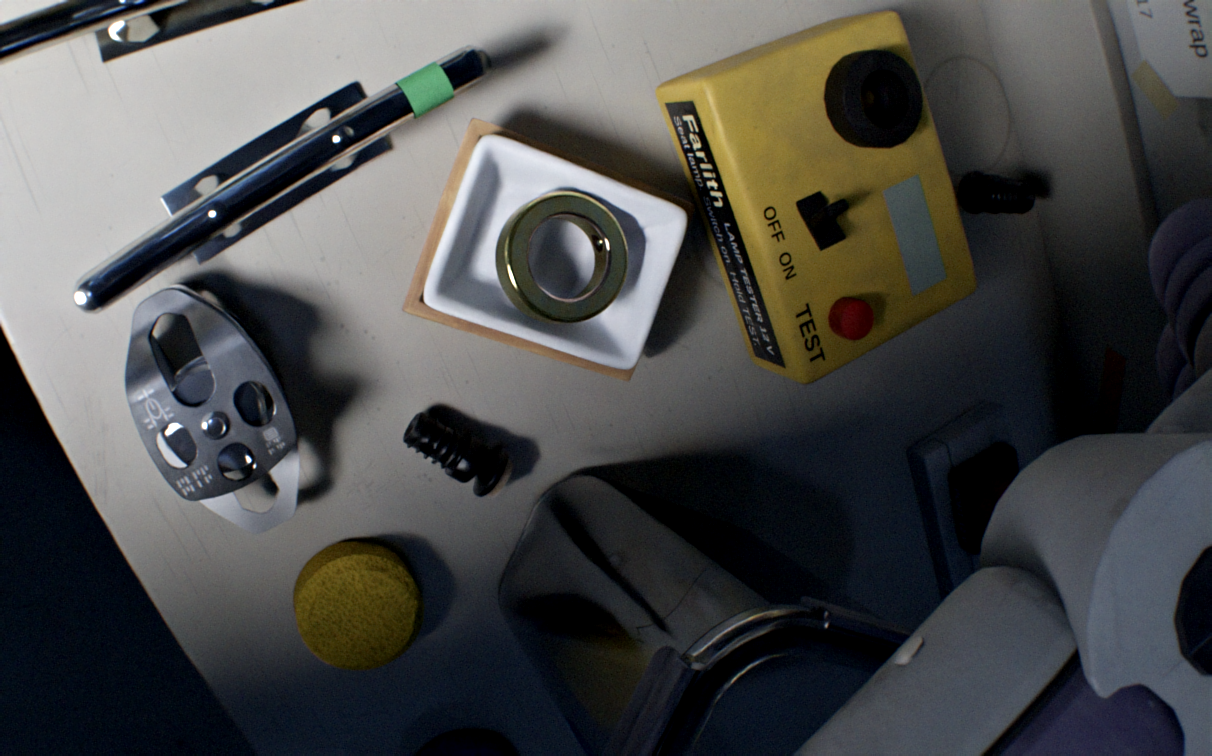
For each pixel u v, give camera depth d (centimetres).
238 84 45.7
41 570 131.0
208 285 47.4
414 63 48.4
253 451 44.9
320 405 50.7
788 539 62.4
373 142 48.3
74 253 44.7
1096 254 59.9
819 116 49.2
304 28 46.1
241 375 44.0
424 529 54.1
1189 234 9.4
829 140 49.7
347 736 55.2
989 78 60.2
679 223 49.9
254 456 45.0
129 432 47.5
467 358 52.8
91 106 43.4
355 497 52.4
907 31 57.4
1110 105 52.5
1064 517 5.1
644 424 57.1
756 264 51.0
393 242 50.1
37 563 130.6
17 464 126.8
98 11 37.9
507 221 47.9
